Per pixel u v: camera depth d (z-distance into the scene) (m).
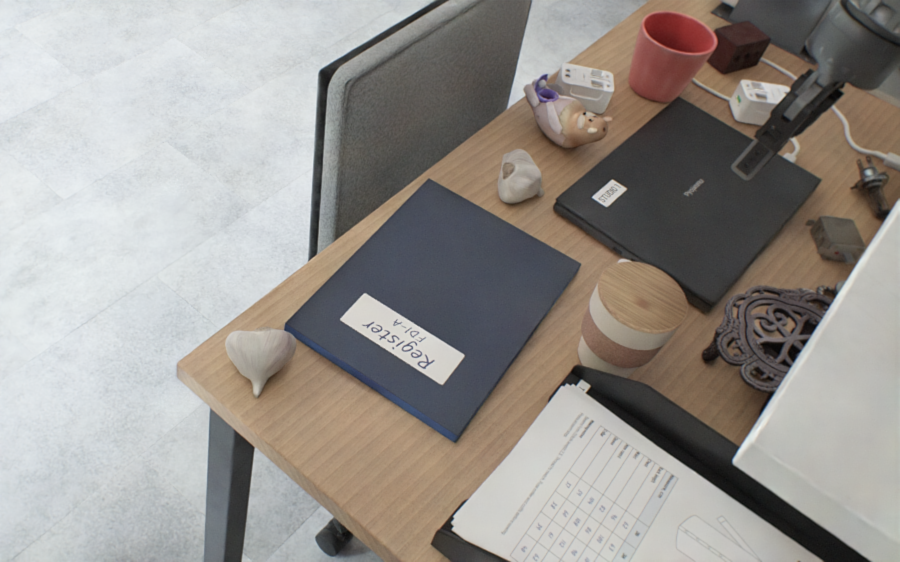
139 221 2.043
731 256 1.095
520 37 1.307
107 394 1.739
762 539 0.848
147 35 2.500
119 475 1.632
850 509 0.415
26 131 2.189
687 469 0.890
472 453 0.896
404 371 0.934
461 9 1.140
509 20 1.240
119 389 1.749
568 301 1.045
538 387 0.959
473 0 1.155
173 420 1.720
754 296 0.999
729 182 1.187
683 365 1.004
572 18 2.831
